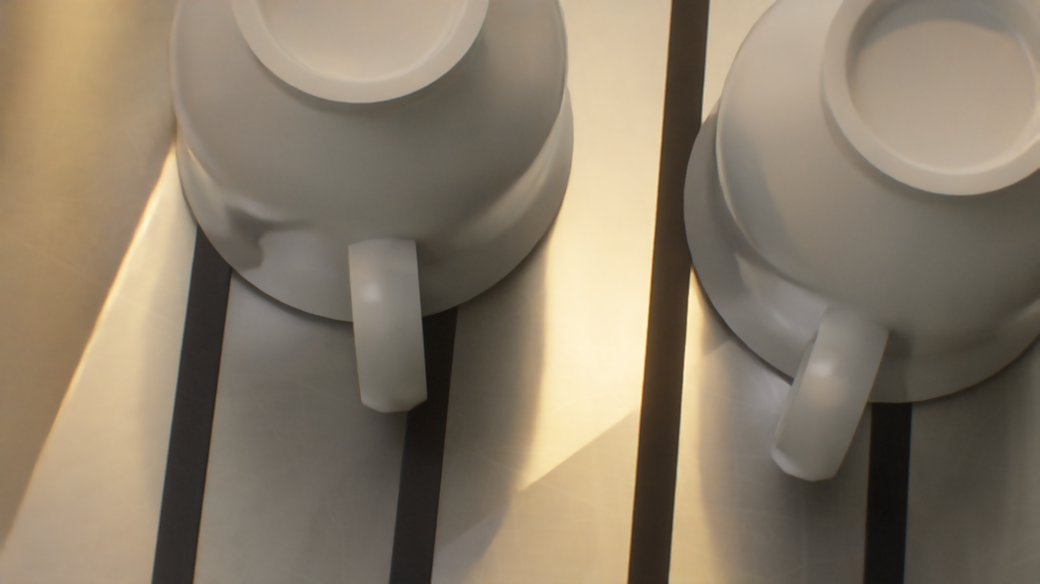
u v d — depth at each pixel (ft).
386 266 1.087
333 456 1.184
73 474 1.179
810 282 1.092
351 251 1.098
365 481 1.181
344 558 1.170
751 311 1.178
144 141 1.227
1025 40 1.062
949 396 1.198
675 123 1.233
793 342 1.171
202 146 1.098
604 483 1.183
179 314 1.202
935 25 1.065
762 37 1.104
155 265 1.209
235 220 1.158
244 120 1.073
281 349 1.198
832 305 1.096
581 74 1.242
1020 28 1.062
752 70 1.098
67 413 1.187
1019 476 1.187
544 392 1.195
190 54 1.091
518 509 1.178
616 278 1.212
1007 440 1.192
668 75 1.240
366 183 1.072
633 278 1.212
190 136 1.106
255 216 1.109
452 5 1.062
